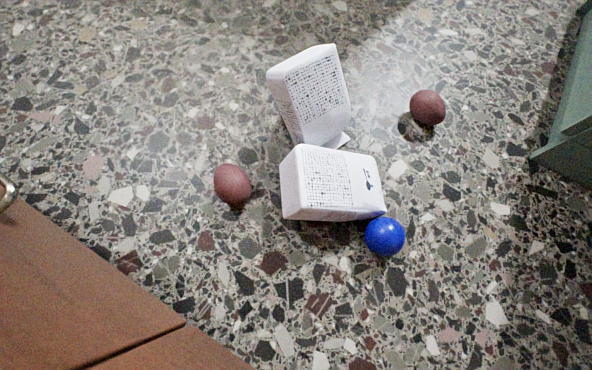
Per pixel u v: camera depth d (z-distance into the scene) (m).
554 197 0.495
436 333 0.402
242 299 0.404
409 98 0.557
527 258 0.451
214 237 0.434
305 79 0.375
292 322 0.396
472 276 0.435
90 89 0.521
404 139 0.521
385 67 0.584
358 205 0.397
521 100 0.574
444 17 0.653
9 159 0.461
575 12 0.690
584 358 0.400
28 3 0.593
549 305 0.425
